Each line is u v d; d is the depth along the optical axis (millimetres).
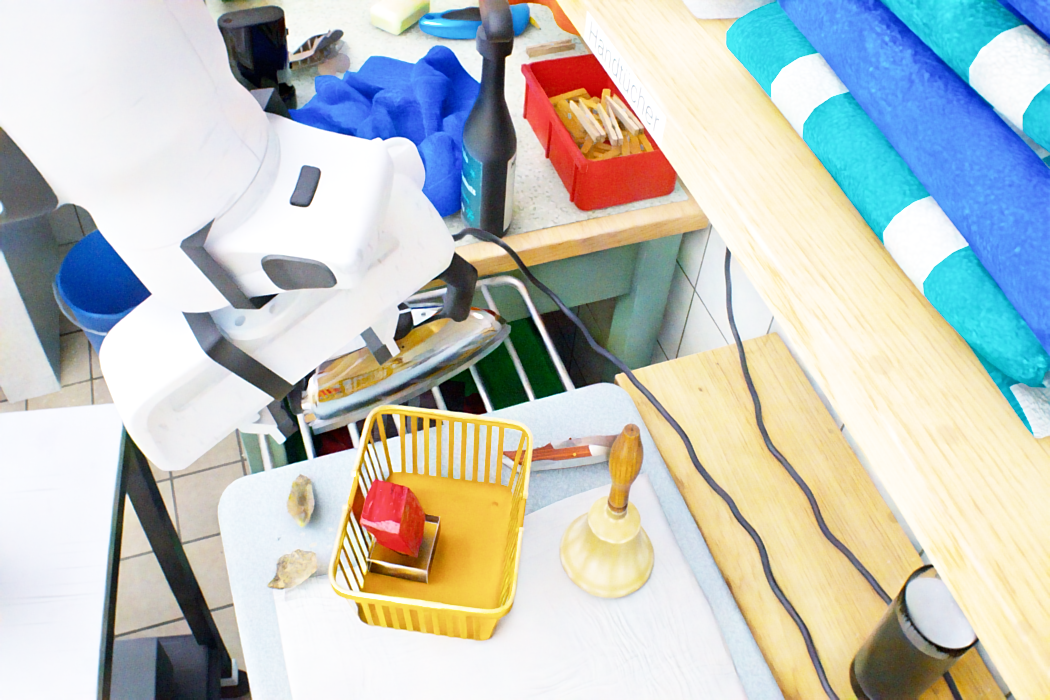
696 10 505
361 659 708
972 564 301
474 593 748
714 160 425
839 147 393
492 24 841
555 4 1097
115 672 1221
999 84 308
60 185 350
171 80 322
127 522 1724
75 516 895
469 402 1761
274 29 1050
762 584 810
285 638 711
